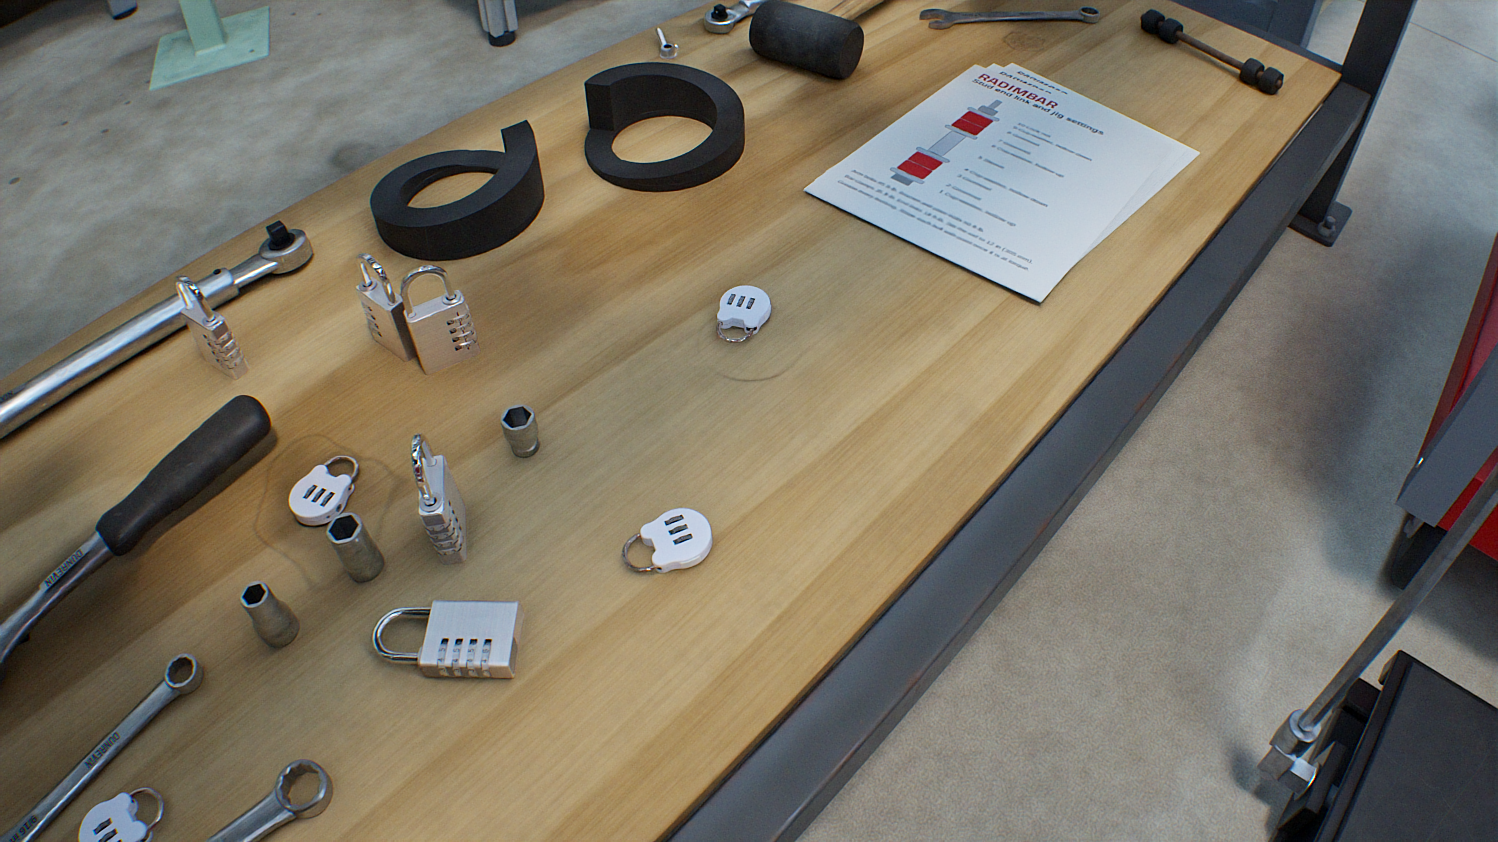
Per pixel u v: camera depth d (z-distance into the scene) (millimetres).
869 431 600
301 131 1164
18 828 348
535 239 709
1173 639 739
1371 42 991
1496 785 555
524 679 462
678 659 479
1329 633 747
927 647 509
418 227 660
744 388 618
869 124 854
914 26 1002
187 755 402
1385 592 778
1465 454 625
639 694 463
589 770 431
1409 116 1413
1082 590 768
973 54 966
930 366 644
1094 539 806
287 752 414
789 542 537
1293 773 603
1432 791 554
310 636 462
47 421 538
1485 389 591
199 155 1116
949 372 642
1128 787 648
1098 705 695
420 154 781
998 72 938
